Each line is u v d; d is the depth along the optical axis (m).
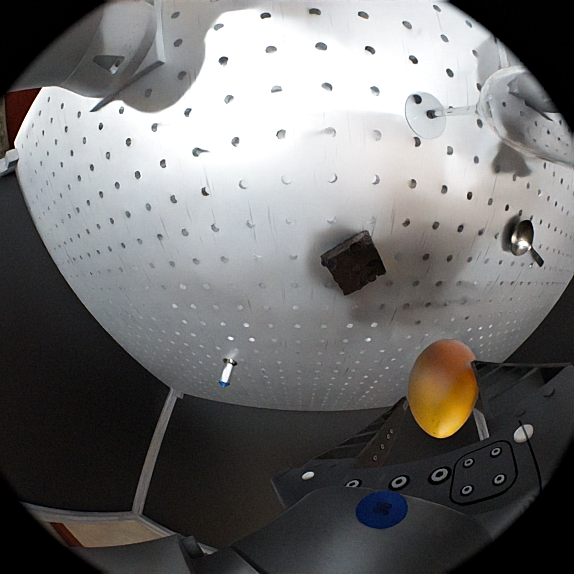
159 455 0.612
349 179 0.180
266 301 0.320
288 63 0.101
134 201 0.216
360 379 0.503
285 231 0.233
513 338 0.328
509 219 0.142
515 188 0.109
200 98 0.129
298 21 0.062
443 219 0.182
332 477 0.050
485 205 0.148
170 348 0.509
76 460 0.238
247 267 0.278
